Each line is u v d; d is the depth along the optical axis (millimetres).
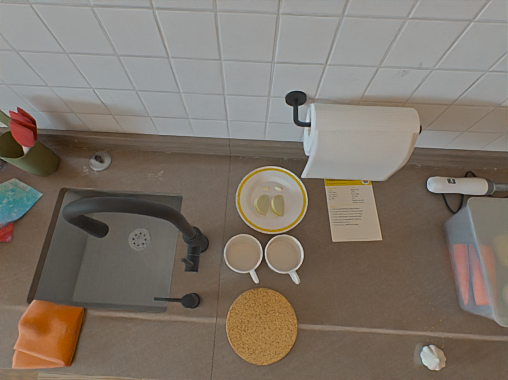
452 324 771
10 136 843
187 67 617
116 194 961
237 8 484
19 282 810
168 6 488
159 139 879
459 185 862
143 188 909
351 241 849
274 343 747
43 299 864
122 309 809
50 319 742
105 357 745
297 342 757
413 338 759
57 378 1511
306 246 844
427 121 747
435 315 779
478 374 730
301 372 733
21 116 721
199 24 517
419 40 522
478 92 638
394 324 771
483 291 767
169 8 492
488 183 858
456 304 788
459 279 801
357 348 751
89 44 574
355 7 471
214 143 879
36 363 725
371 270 820
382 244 846
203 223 869
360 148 631
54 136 897
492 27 491
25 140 758
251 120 788
